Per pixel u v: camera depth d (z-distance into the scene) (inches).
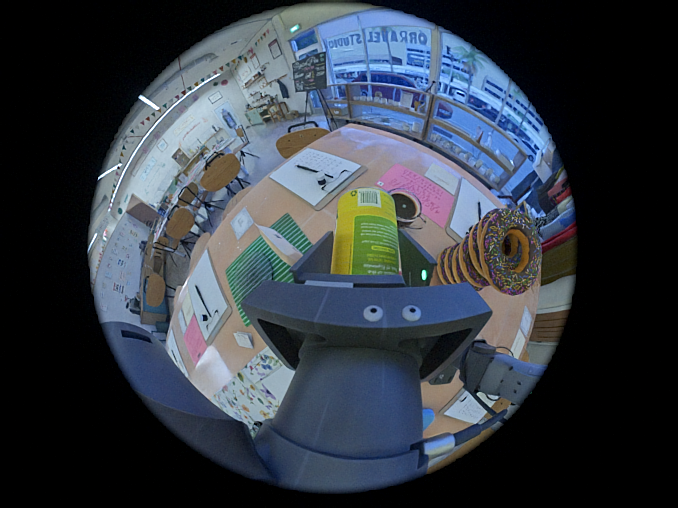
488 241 3.23
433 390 5.67
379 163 16.06
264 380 8.47
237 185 74.26
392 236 4.80
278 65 47.39
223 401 6.73
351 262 4.53
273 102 104.31
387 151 16.98
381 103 51.62
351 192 5.47
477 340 4.68
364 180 15.19
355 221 4.93
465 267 5.89
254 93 92.35
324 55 18.38
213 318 11.83
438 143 52.12
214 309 12.27
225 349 10.34
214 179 27.98
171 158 86.42
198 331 11.55
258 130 130.80
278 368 9.07
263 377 8.79
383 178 14.82
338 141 19.94
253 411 6.55
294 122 107.05
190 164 85.75
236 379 8.61
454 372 5.58
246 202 17.99
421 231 11.75
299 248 13.17
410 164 15.29
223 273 14.13
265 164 75.77
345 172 15.92
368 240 4.55
